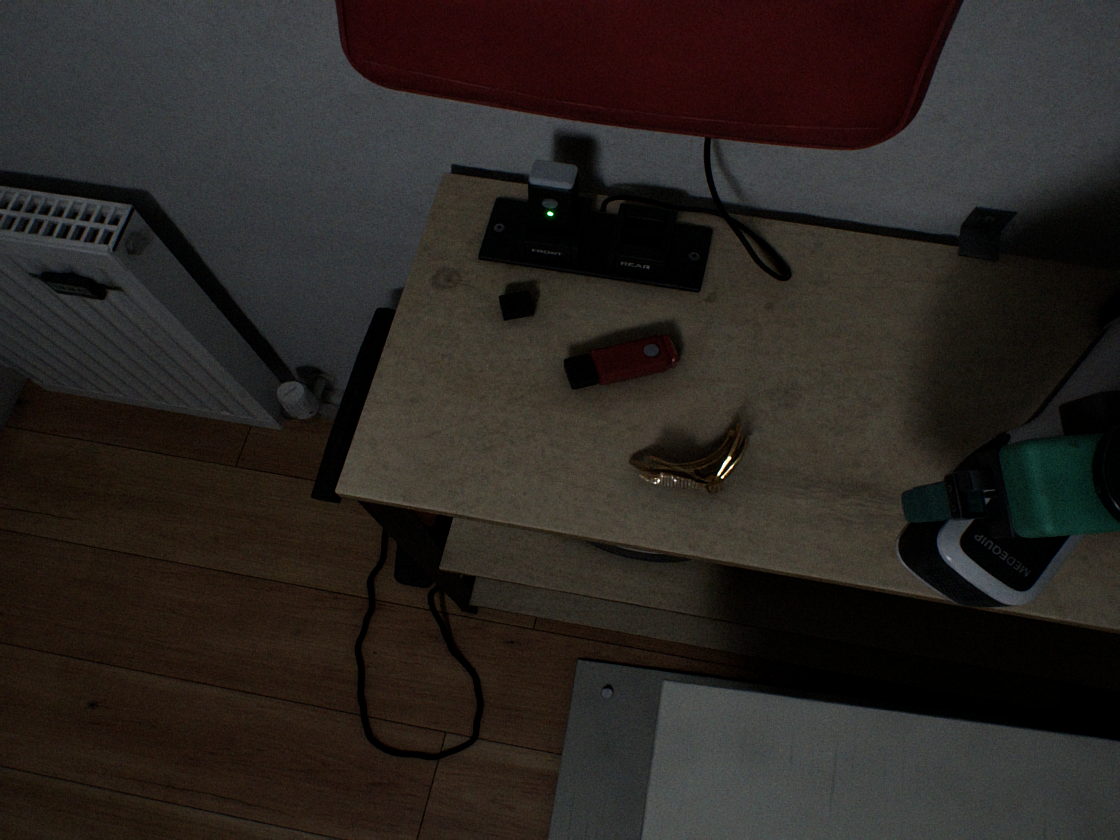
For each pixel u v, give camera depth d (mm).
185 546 1568
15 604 1540
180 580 1547
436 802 1414
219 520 1582
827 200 752
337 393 1517
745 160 721
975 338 713
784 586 1024
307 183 884
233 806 1419
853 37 422
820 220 782
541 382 710
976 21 546
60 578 1554
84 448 1636
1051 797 653
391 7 460
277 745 1449
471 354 720
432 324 730
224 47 705
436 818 1406
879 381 702
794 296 730
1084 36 541
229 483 1606
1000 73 582
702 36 428
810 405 697
